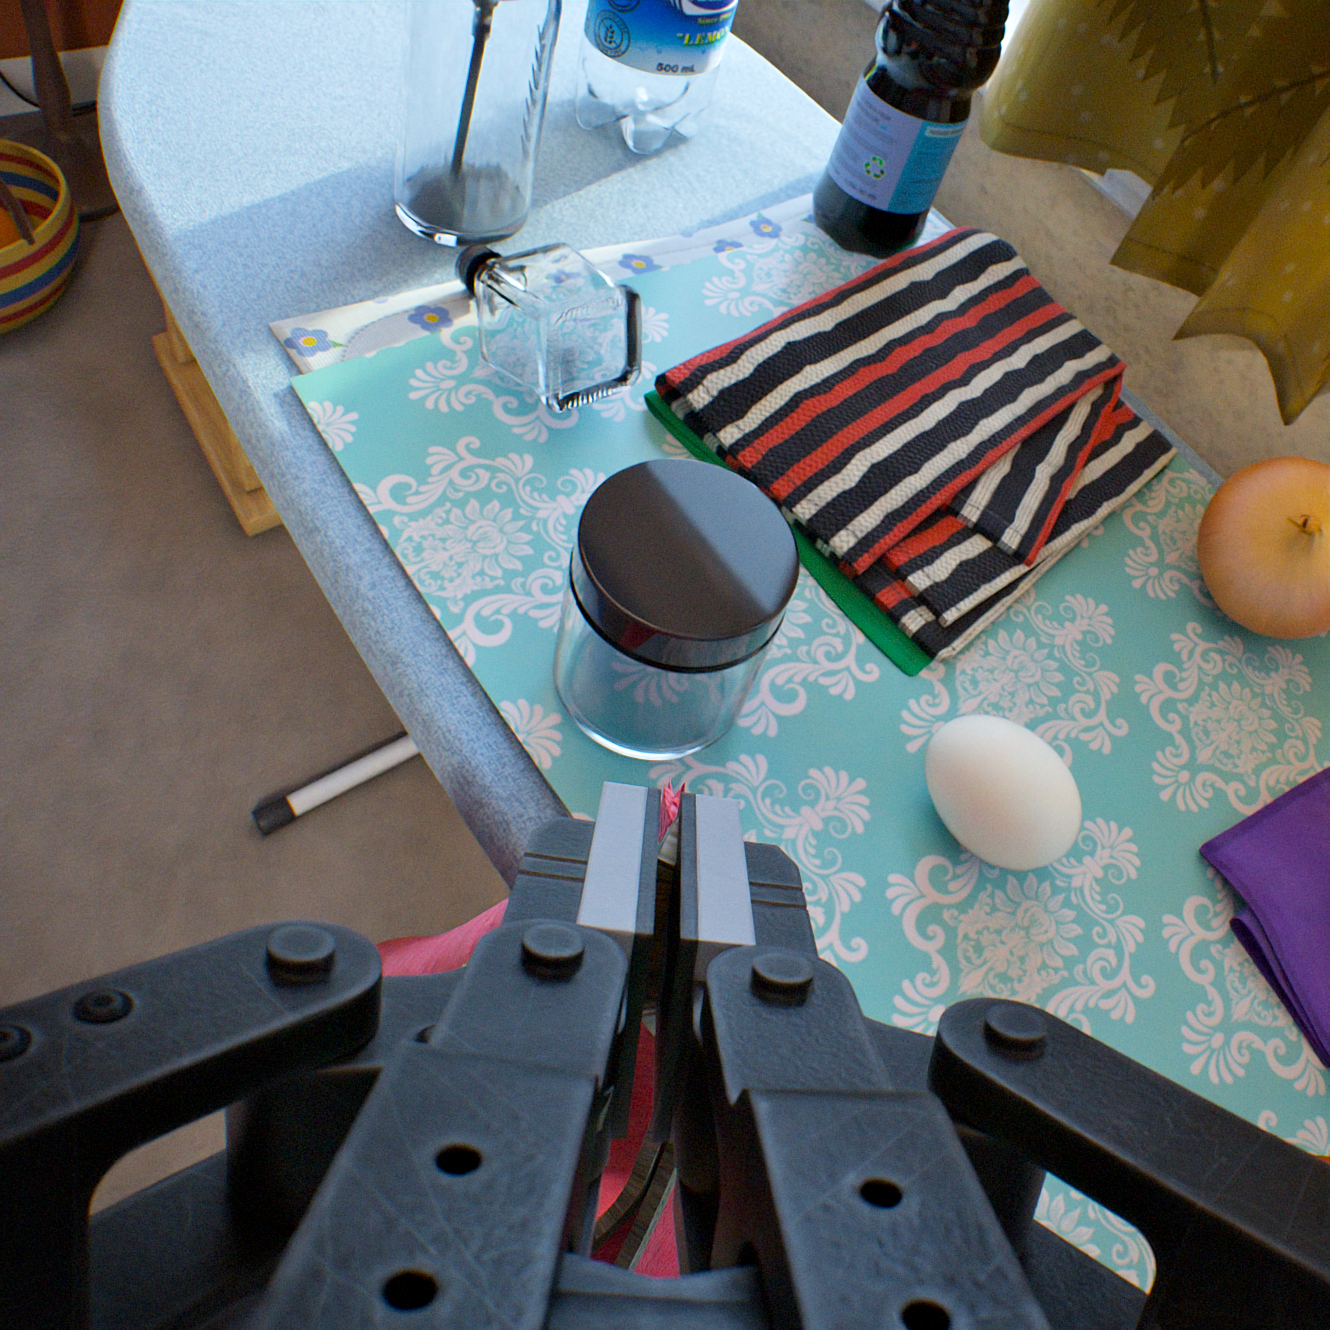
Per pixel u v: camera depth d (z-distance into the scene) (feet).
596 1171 0.260
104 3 5.017
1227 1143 0.231
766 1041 0.243
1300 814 1.280
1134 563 1.481
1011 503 1.391
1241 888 1.163
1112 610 1.408
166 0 1.546
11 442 3.915
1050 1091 0.243
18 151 4.221
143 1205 0.209
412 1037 0.235
